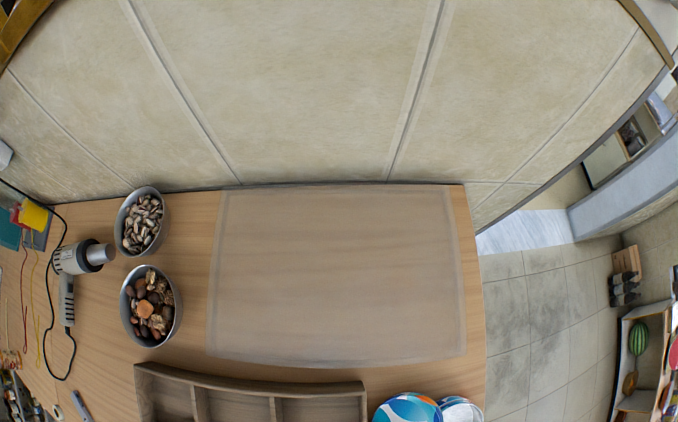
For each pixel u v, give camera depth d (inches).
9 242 12.22
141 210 13.04
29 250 14.08
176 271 13.89
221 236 13.64
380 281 13.61
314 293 12.67
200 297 13.30
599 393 26.17
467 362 11.49
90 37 4.19
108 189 15.06
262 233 14.81
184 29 5.55
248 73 7.84
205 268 13.99
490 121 9.98
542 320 38.37
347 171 14.78
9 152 6.34
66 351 10.55
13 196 12.90
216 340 12.34
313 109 9.89
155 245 12.90
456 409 10.00
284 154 12.95
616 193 29.63
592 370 30.19
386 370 11.68
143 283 11.61
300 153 12.93
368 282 12.57
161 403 10.14
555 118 8.79
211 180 15.17
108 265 13.91
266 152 12.69
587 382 29.16
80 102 6.69
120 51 5.39
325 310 13.07
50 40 3.08
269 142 11.90
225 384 10.09
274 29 6.24
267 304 13.21
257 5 5.34
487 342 38.17
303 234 13.62
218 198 15.78
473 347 11.81
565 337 35.80
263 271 13.94
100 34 4.33
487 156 12.81
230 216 15.27
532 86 7.40
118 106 7.84
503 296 41.39
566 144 10.54
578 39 4.37
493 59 6.72
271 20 5.91
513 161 13.06
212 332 11.96
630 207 25.30
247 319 12.87
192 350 12.02
